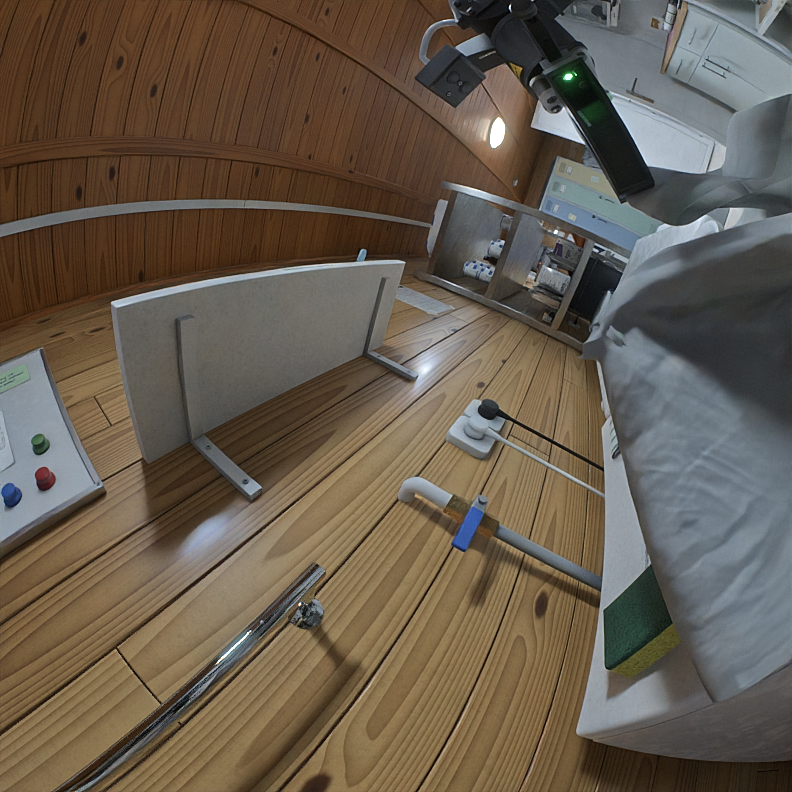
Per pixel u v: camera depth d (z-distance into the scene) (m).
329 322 0.584
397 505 0.428
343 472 0.452
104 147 0.462
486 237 2.045
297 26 0.616
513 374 0.908
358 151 1.271
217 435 0.438
